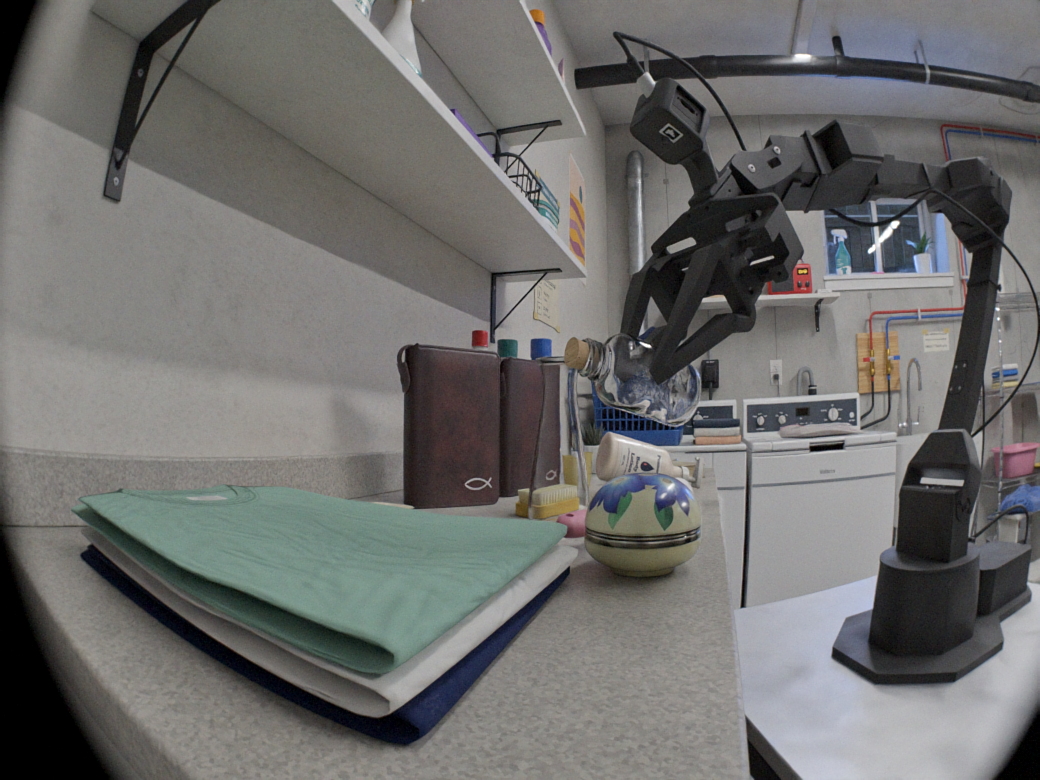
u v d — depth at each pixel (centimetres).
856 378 267.5
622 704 22.6
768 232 31.5
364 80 57.5
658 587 41.3
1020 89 179.2
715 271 34.6
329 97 60.1
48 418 31.1
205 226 54.4
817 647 46.1
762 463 208.3
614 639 30.9
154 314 46.5
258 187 63.7
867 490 192.8
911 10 183.0
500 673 26.1
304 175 73.3
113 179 39.4
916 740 24.8
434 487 78.1
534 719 21.3
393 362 97.6
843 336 272.4
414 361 78.5
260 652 19.9
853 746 27.4
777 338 283.9
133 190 42.9
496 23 105.0
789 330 282.3
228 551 25.1
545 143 199.1
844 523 194.2
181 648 20.6
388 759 16.8
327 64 53.5
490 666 26.9
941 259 266.8
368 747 17.4
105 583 24.0
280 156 67.8
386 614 20.6
